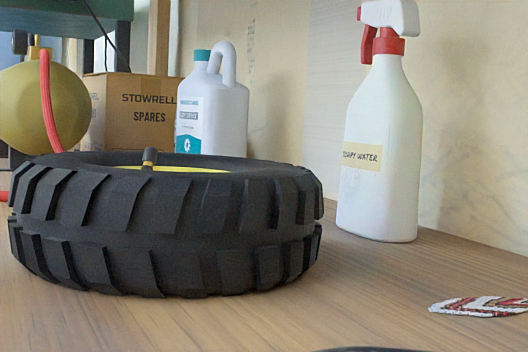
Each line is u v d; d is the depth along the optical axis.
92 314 0.381
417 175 0.656
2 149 1.332
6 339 0.334
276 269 0.439
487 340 0.375
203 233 0.404
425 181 0.773
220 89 1.034
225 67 1.045
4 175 1.041
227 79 1.045
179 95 1.120
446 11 0.740
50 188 0.418
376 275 0.515
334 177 0.972
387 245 0.640
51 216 0.422
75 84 1.069
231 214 0.418
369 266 0.545
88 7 1.775
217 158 0.594
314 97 1.032
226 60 1.044
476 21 0.695
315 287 0.469
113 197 0.400
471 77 0.702
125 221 0.398
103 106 1.358
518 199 0.639
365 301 0.440
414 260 0.578
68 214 0.409
